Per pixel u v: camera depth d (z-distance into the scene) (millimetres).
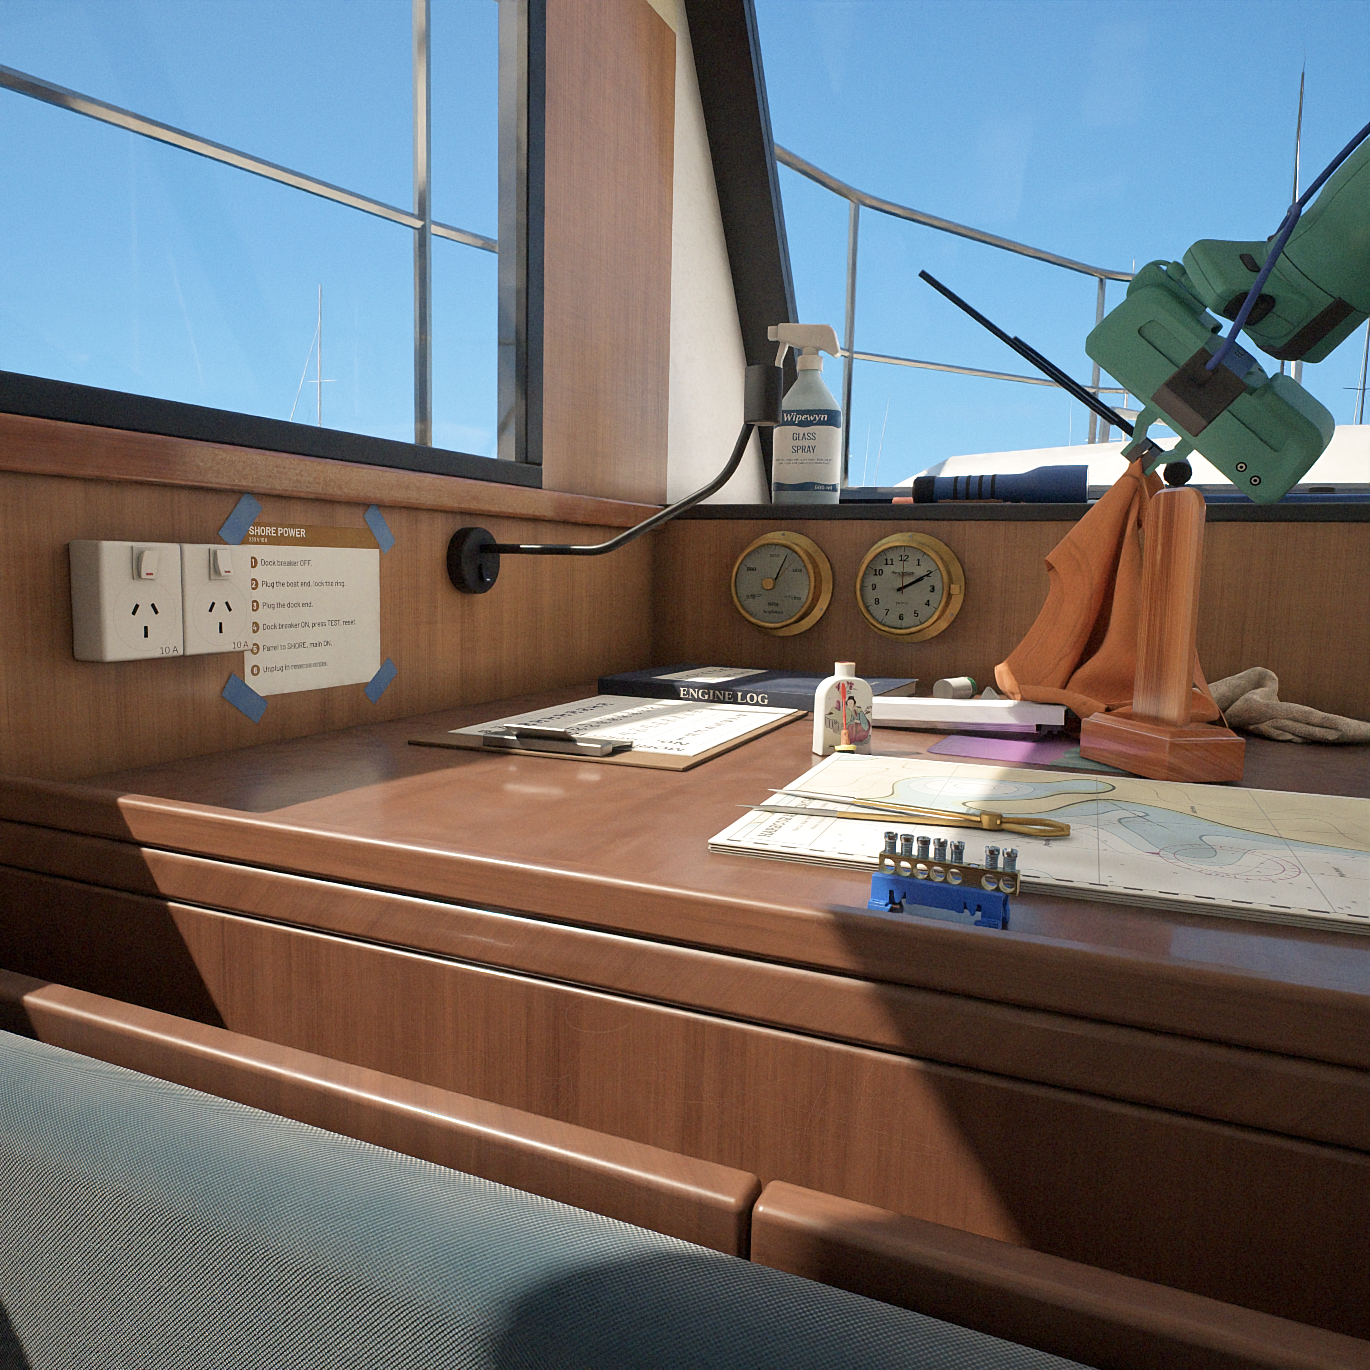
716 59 1387
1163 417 844
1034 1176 341
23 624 617
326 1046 464
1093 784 673
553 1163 323
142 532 685
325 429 823
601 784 666
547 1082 417
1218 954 391
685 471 1458
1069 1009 332
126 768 686
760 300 1570
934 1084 352
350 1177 316
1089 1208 335
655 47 1294
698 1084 389
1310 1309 311
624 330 1269
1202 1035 317
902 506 1248
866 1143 364
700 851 516
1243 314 671
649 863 493
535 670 1136
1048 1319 265
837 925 361
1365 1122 301
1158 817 585
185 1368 330
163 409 689
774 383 859
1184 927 421
